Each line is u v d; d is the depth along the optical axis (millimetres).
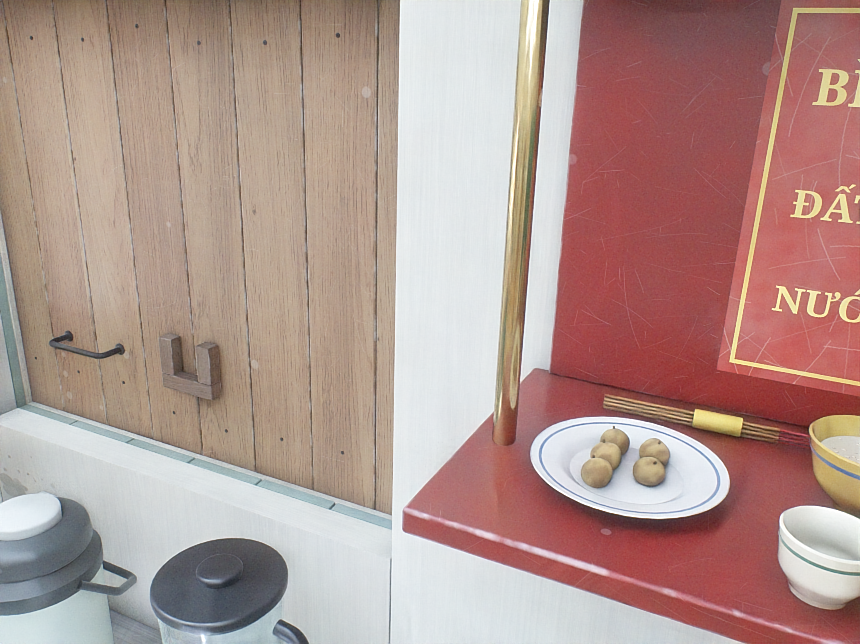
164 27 1027
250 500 1124
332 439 1113
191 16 1002
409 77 786
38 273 1304
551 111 731
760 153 645
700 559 505
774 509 566
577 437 642
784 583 484
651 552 511
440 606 986
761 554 512
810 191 637
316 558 1064
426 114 790
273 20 948
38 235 1278
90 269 1241
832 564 439
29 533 994
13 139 1231
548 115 733
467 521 538
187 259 1137
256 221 1056
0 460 1357
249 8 959
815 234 645
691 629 830
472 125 771
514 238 584
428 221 826
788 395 695
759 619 453
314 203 1003
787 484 601
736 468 622
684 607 472
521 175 567
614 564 497
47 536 1000
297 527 1063
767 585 482
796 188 641
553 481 567
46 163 1213
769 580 486
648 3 650
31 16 1132
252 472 1199
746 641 460
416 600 1002
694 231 689
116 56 1081
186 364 1205
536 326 806
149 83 1068
